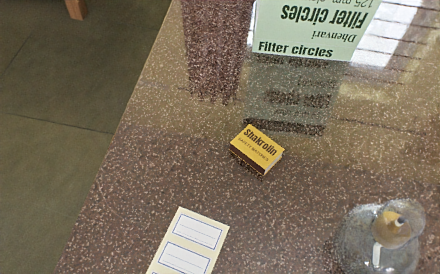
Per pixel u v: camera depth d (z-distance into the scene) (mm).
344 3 471
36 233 1321
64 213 1363
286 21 509
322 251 412
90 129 1555
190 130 488
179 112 502
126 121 491
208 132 487
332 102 523
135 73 1726
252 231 420
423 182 463
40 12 1908
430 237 426
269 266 401
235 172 458
